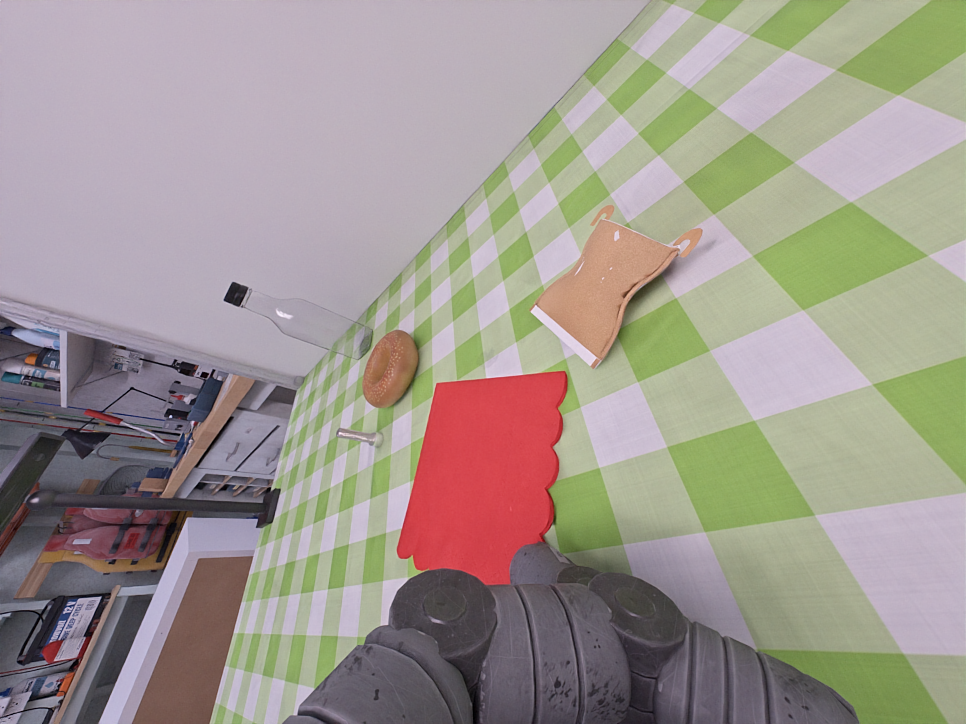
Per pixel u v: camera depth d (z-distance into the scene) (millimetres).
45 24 286
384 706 58
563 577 147
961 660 95
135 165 381
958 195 127
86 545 1704
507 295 314
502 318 307
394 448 366
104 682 1746
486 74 346
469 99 362
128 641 1862
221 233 461
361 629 297
